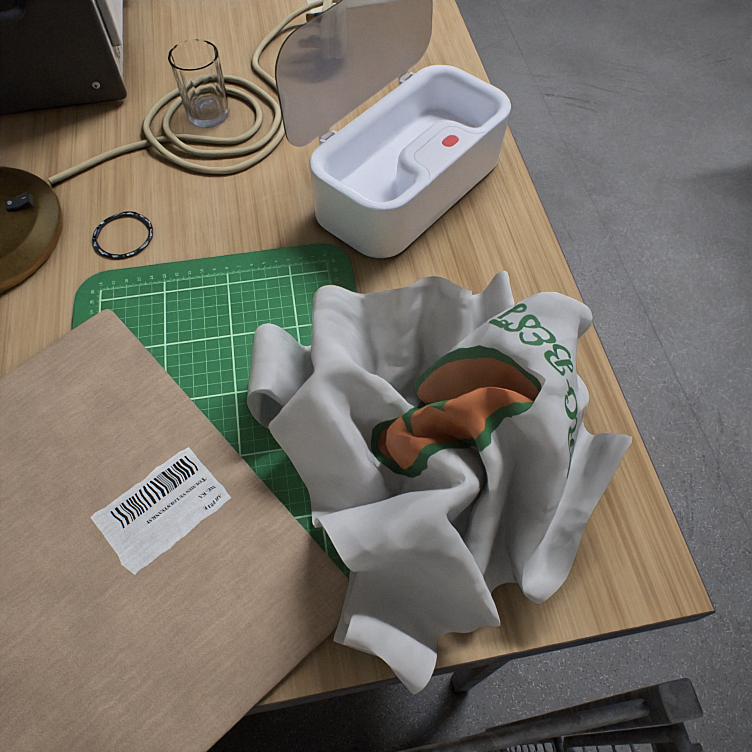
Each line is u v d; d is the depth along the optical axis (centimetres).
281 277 53.3
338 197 50.7
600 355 50.0
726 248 171.8
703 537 134.2
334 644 39.9
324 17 46.4
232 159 60.3
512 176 59.3
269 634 39.5
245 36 69.4
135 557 41.7
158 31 69.9
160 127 62.5
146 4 72.3
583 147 190.4
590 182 183.5
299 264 53.9
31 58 58.4
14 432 46.2
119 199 57.9
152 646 39.1
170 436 45.7
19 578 41.1
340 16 47.5
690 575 41.9
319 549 42.0
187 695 38.0
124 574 41.1
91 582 40.9
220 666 38.7
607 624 40.4
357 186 55.0
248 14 71.3
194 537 42.3
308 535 42.4
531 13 222.4
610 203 179.6
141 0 72.6
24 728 37.2
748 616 126.6
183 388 48.2
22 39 56.9
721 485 139.7
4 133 62.1
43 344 50.5
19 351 50.2
